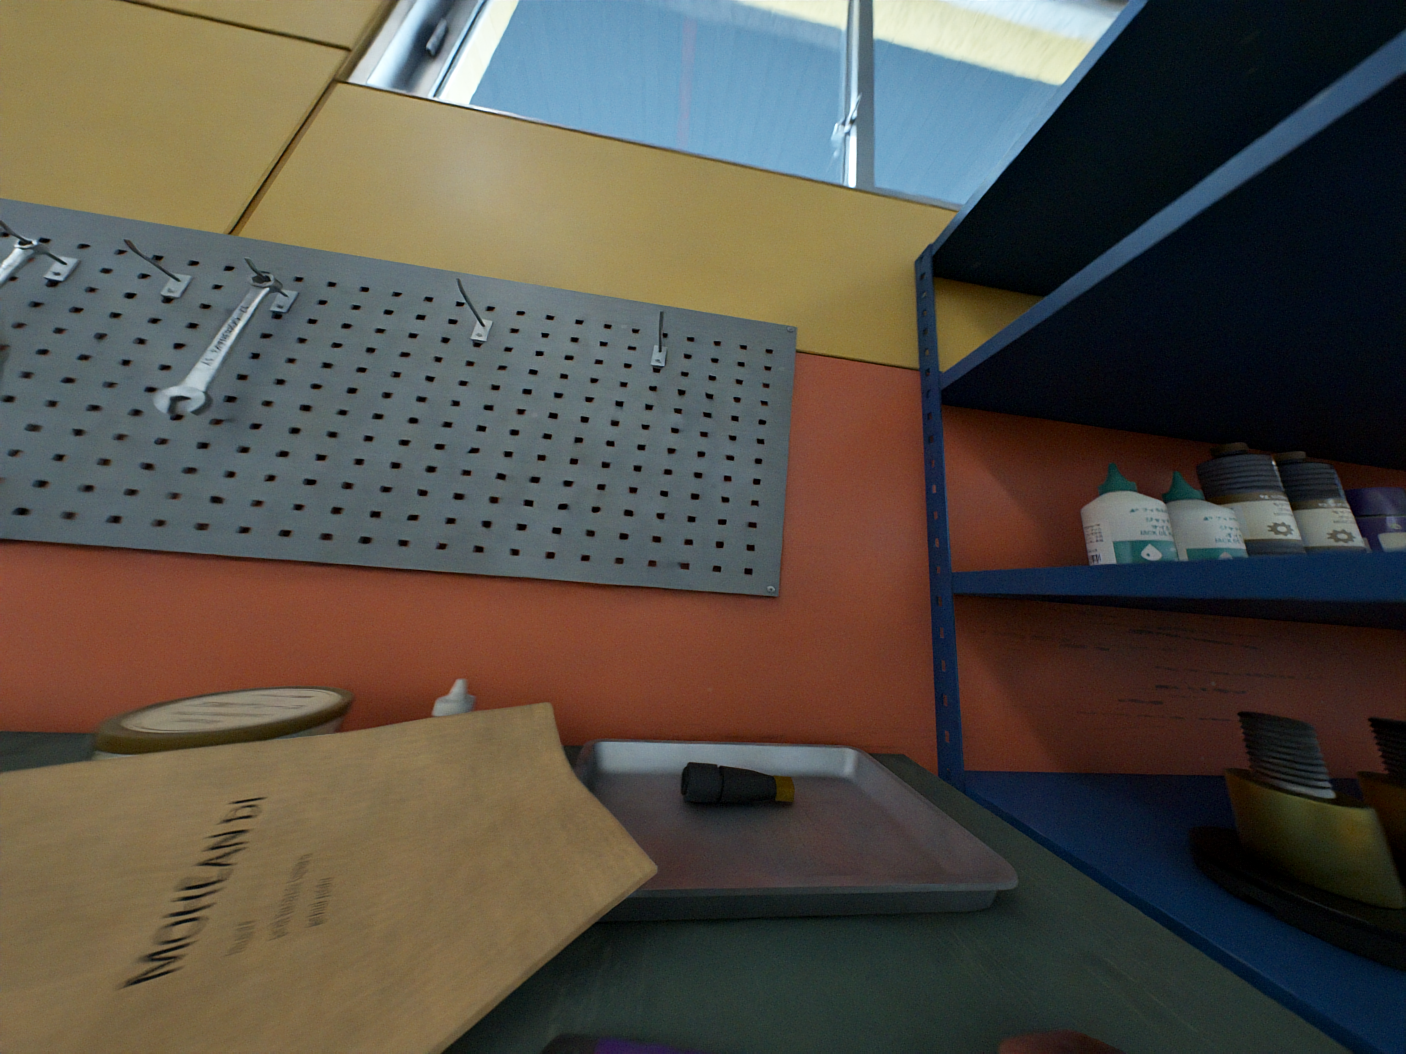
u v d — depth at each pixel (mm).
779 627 445
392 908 174
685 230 595
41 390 389
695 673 418
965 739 440
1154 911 244
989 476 546
